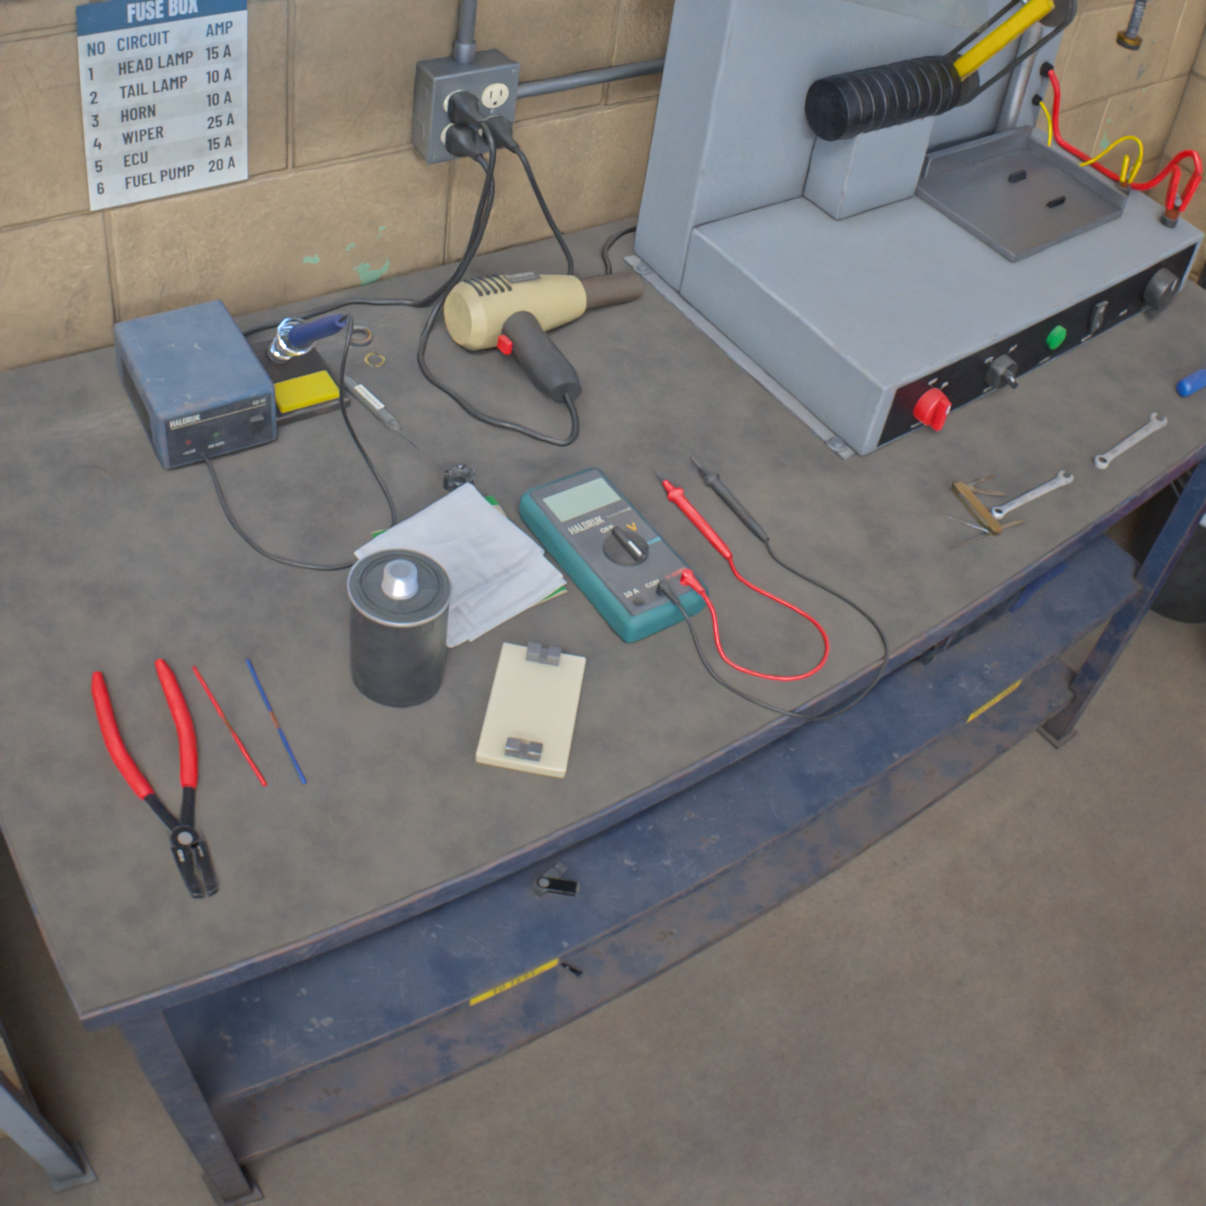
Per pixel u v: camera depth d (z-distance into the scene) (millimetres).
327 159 1341
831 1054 1361
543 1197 1144
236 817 806
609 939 1407
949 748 1734
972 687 1522
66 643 916
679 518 1156
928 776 1684
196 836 776
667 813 1320
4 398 1159
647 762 904
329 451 1176
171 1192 1066
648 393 1316
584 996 1325
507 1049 1245
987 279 1401
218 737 867
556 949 1142
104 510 1057
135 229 1242
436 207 1461
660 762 905
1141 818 1731
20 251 1173
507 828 835
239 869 766
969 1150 1214
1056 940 1527
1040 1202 1129
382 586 890
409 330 1359
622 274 1441
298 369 1255
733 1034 1388
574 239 1559
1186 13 2334
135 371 1119
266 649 954
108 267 1244
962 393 1315
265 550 1051
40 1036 1222
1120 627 1746
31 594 953
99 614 951
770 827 1311
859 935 1543
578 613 1038
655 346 1389
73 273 1221
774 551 1129
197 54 1191
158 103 1190
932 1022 1406
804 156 1489
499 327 1308
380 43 1311
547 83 1439
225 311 1217
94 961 672
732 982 1465
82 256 1218
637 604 1006
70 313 1239
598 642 1011
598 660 994
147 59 1162
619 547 1060
